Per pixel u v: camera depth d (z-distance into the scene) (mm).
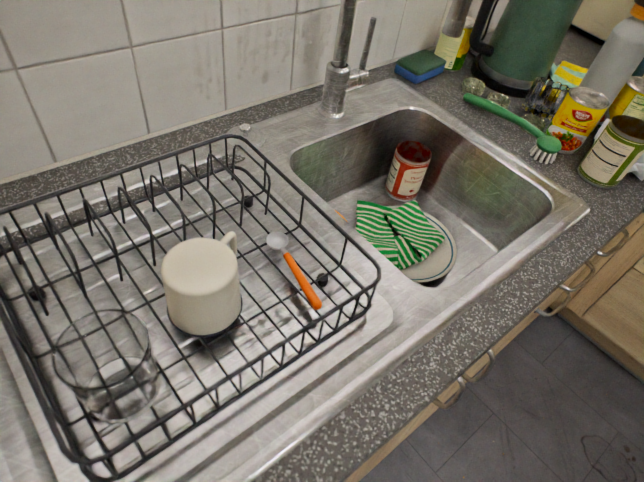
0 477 414
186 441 459
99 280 571
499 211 887
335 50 783
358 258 640
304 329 470
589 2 1251
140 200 644
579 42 1271
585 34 1315
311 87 934
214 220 591
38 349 503
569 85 1017
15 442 435
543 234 722
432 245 875
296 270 579
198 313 483
